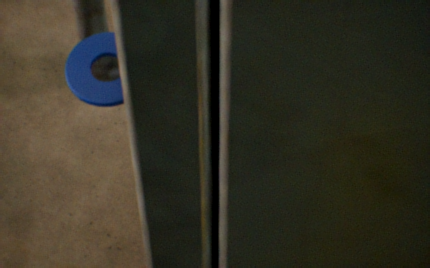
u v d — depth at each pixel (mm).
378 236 326
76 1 425
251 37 248
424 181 294
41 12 1616
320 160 292
